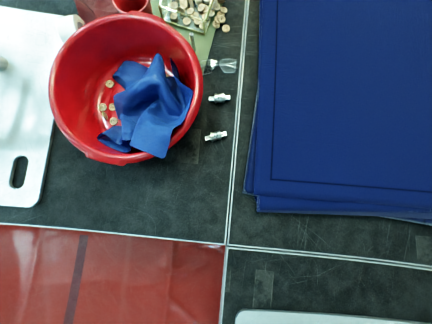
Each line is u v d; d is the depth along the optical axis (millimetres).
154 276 1186
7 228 1213
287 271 611
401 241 622
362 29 652
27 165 643
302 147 610
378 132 617
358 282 609
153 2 702
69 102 565
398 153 610
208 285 1182
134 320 1161
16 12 686
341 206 596
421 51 643
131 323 1159
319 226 626
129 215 627
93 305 1168
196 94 522
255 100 668
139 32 583
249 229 624
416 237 624
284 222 627
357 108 624
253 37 692
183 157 647
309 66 639
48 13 697
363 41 648
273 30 648
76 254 1198
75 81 585
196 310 1167
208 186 638
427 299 606
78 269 1188
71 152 647
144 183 638
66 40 537
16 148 638
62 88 548
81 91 608
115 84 669
